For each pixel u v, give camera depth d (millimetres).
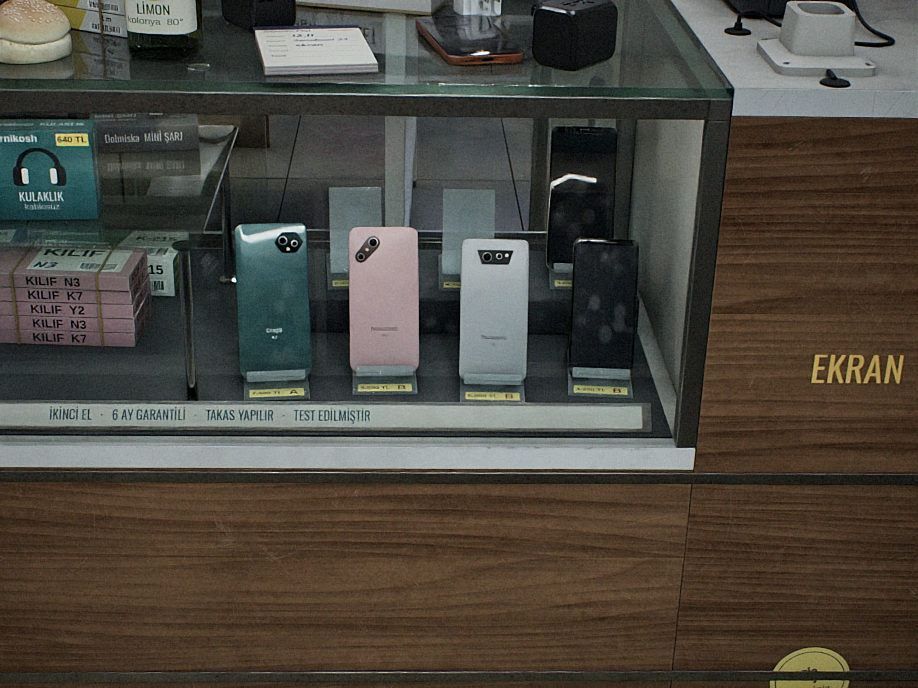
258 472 1456
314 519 1484
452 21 1461
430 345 1655
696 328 1405
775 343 1415
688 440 1458
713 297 1392
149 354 1619
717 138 1324
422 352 1639
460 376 1547
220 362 1605
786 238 1368
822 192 1350
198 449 1445
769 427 1455
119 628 1534
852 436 1462
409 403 1479
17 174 1433
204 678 1562
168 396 1531
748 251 1373
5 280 1603
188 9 1323
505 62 1358
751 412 1447
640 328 1714
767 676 1585
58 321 1623
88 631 1534
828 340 1416
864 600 1549
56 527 1478
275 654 1554
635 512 1493
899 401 1447
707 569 1525
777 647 1572
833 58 1355
